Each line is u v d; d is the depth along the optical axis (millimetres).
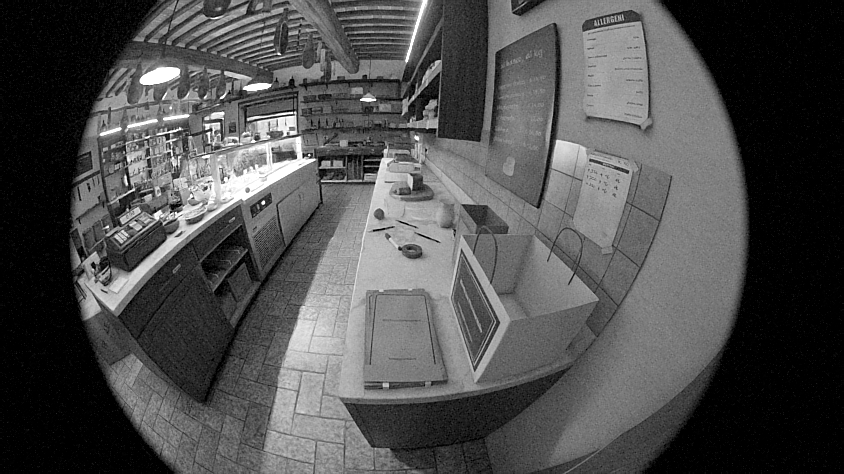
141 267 484
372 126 5094
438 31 933
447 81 959
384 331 493
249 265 1601
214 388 793
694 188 139
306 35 2433
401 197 1410
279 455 581
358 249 2555
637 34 139
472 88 980
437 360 424
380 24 2457
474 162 1211
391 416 417
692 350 96
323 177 5336
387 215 1194
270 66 3613
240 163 4777
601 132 366
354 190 4707
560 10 330
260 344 1243
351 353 450
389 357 427
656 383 150
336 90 4643
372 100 4504
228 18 1189
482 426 597
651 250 251
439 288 682
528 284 573
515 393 432
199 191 1063
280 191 2118
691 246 151
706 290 102
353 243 2672
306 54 2097
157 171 3233
